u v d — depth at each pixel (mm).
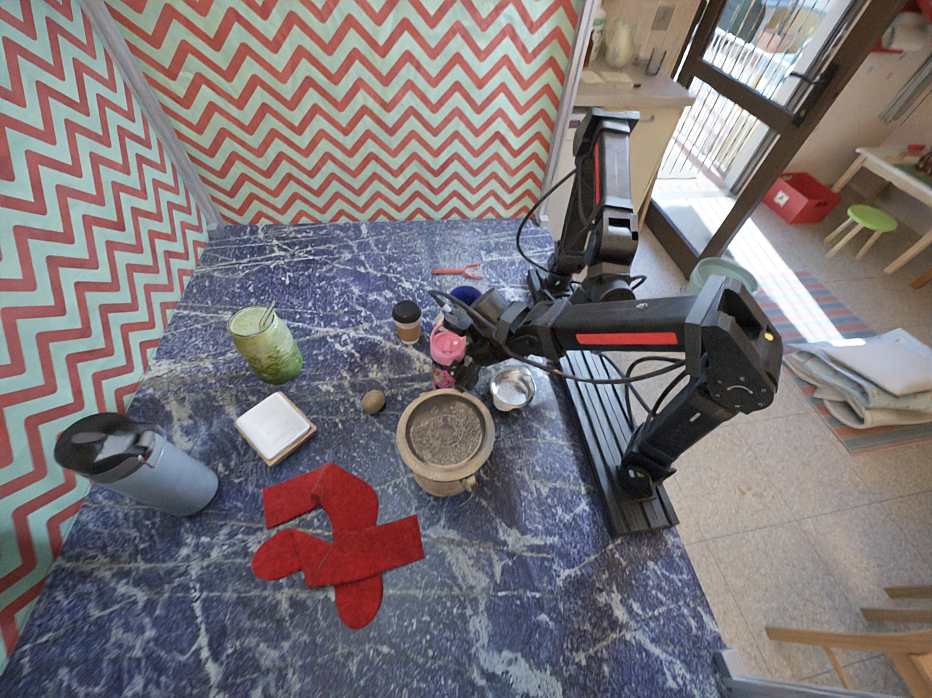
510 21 847
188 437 722
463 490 697
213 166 992
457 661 548
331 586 593
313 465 707
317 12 786
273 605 572
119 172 771
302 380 818
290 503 657
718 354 368
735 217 1879
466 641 563
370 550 616
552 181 1148
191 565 596
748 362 356
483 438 607
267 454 666
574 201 793
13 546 530
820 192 2776
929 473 1590
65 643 528
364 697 517
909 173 2321
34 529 559
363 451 731
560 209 2052
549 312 519
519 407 786
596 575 630
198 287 963
